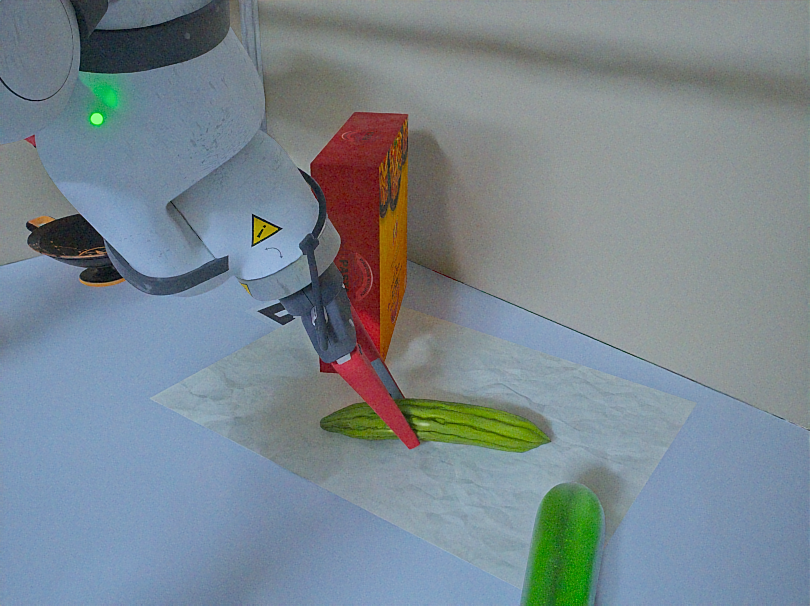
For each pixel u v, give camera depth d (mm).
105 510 566
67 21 275
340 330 528
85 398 701
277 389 717
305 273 504
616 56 697
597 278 788
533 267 848
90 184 385
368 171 648
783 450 641
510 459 626
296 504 575
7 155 935
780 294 651
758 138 625
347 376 549
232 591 498
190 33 350
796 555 533
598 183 752
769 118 614
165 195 409
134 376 736
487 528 553
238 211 469
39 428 658
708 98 646
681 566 522
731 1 609
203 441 644
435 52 859
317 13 991
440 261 960
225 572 513
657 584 508
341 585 504
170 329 824
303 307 535
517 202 837
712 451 639
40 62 262
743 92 623
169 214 449
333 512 567
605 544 540
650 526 557
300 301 531
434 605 490
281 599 493
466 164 876
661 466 620
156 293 463
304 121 1083
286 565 519
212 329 825
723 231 672
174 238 438
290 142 1125
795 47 584
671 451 639
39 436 648
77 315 851
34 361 760
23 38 254
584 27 712
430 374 744
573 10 715
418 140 923
